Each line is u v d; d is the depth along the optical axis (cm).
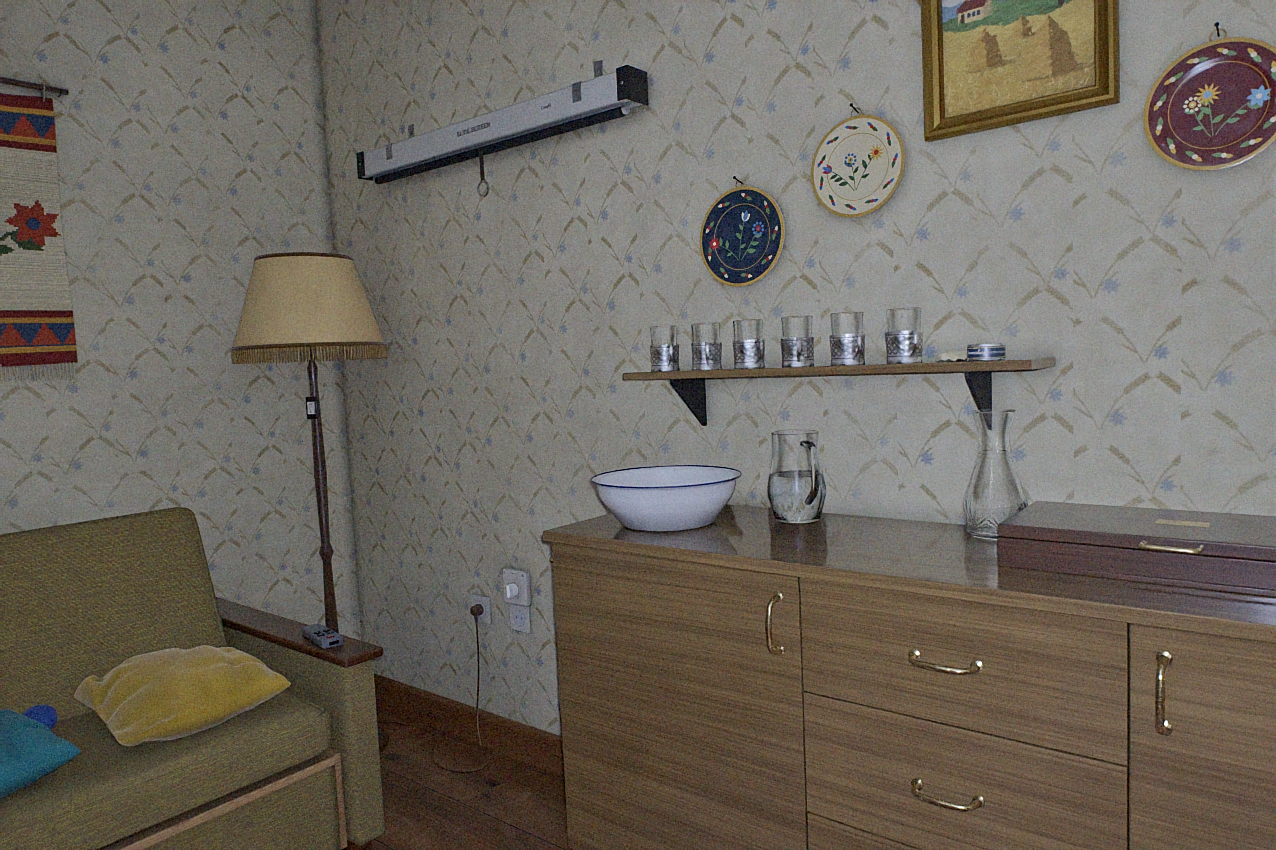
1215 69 139.5
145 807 165.8
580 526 186.7
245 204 280.2
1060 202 156.5
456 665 281.9
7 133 229.1
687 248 209.2
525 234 243.8
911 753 136.7
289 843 194.7
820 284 187.9
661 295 215.5
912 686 135.6
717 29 198.4
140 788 165.3
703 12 200.4
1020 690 125.2
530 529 253.5
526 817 229.4
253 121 281.9
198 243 268.7
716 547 160.3
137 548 218.3
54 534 207.0
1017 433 164.8
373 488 302.8
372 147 285.3
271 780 188.8
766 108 192.3
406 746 275.9
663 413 218.4
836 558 147.7
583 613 180.1
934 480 175.8
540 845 215.8
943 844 134.7
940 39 165.7
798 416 194.2
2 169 228.2
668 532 176.0
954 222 168.7
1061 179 156.1
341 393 308.6
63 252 239.6
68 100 240.4
